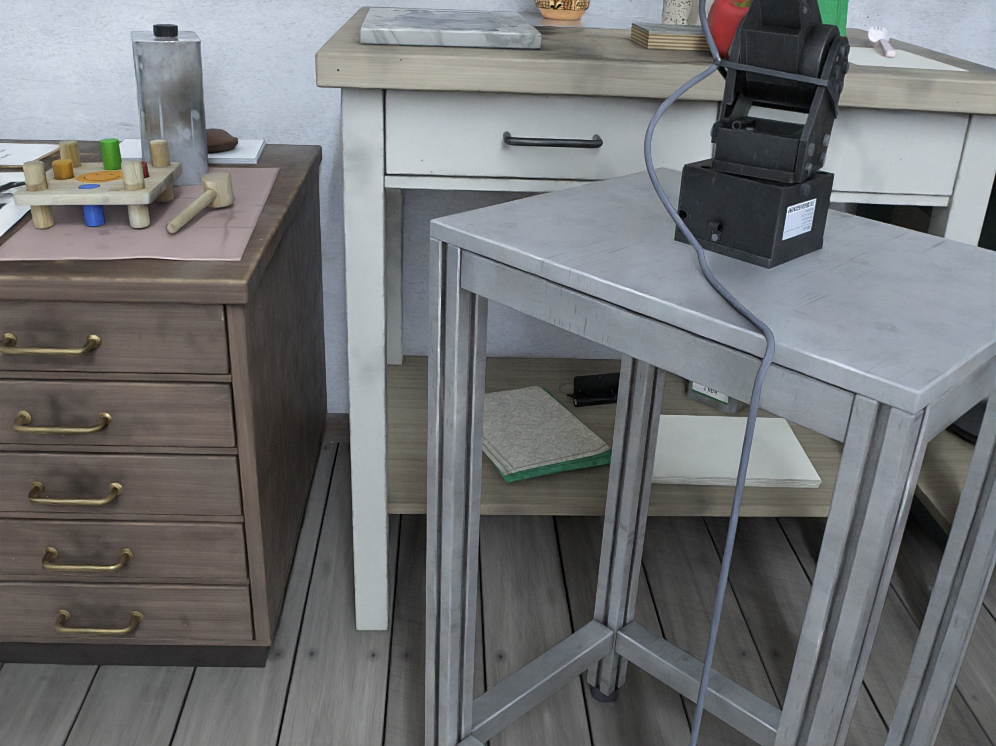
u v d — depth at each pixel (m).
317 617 1.514
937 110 1.144
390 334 1.824
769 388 0.660
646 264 0.776
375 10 1.361
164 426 1.182
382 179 1.189
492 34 1.164
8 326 1.117
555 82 1.112
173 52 1.362
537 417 1.640
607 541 1.266
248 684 1.375
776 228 0.766
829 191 0.810
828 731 0.702
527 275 0.798
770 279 0.756
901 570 1.683
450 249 0.855
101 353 1.137
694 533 1.766
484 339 0.911
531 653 1.461
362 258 1.231
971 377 0.657
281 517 1.414
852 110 1.180
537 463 1.502
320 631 1.485
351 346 1.283
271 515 1.329
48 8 1.639
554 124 1.173
